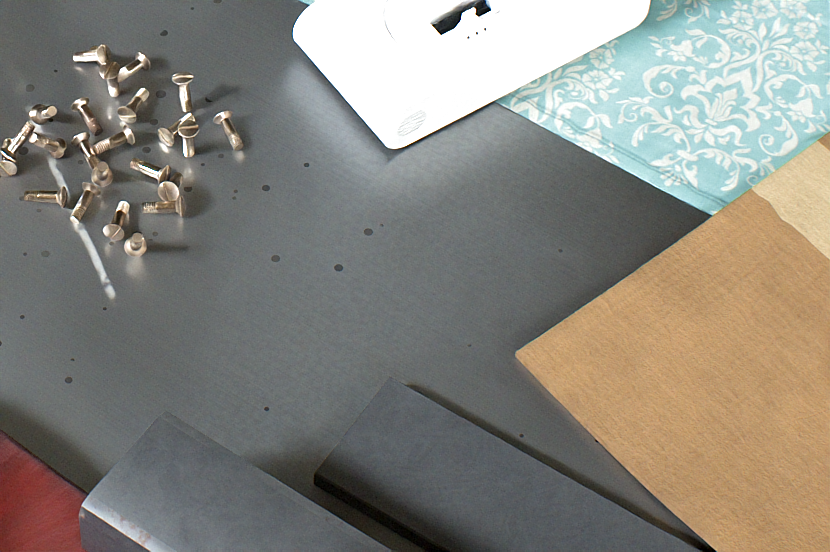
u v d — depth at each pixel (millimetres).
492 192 1015
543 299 973
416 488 901
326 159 1034
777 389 927
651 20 1080
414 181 1022
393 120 1014
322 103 1057
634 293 967
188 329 974
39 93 1072
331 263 993
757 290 963
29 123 1029
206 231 1010
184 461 859
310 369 956
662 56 1064
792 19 1075
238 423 939
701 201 1003
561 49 1052
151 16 1102
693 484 896
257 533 835
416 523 889
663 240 990
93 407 949
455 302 975
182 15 1101
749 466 902
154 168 1027
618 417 924
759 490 892
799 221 986
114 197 1026
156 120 1056
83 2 1111
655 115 1039
